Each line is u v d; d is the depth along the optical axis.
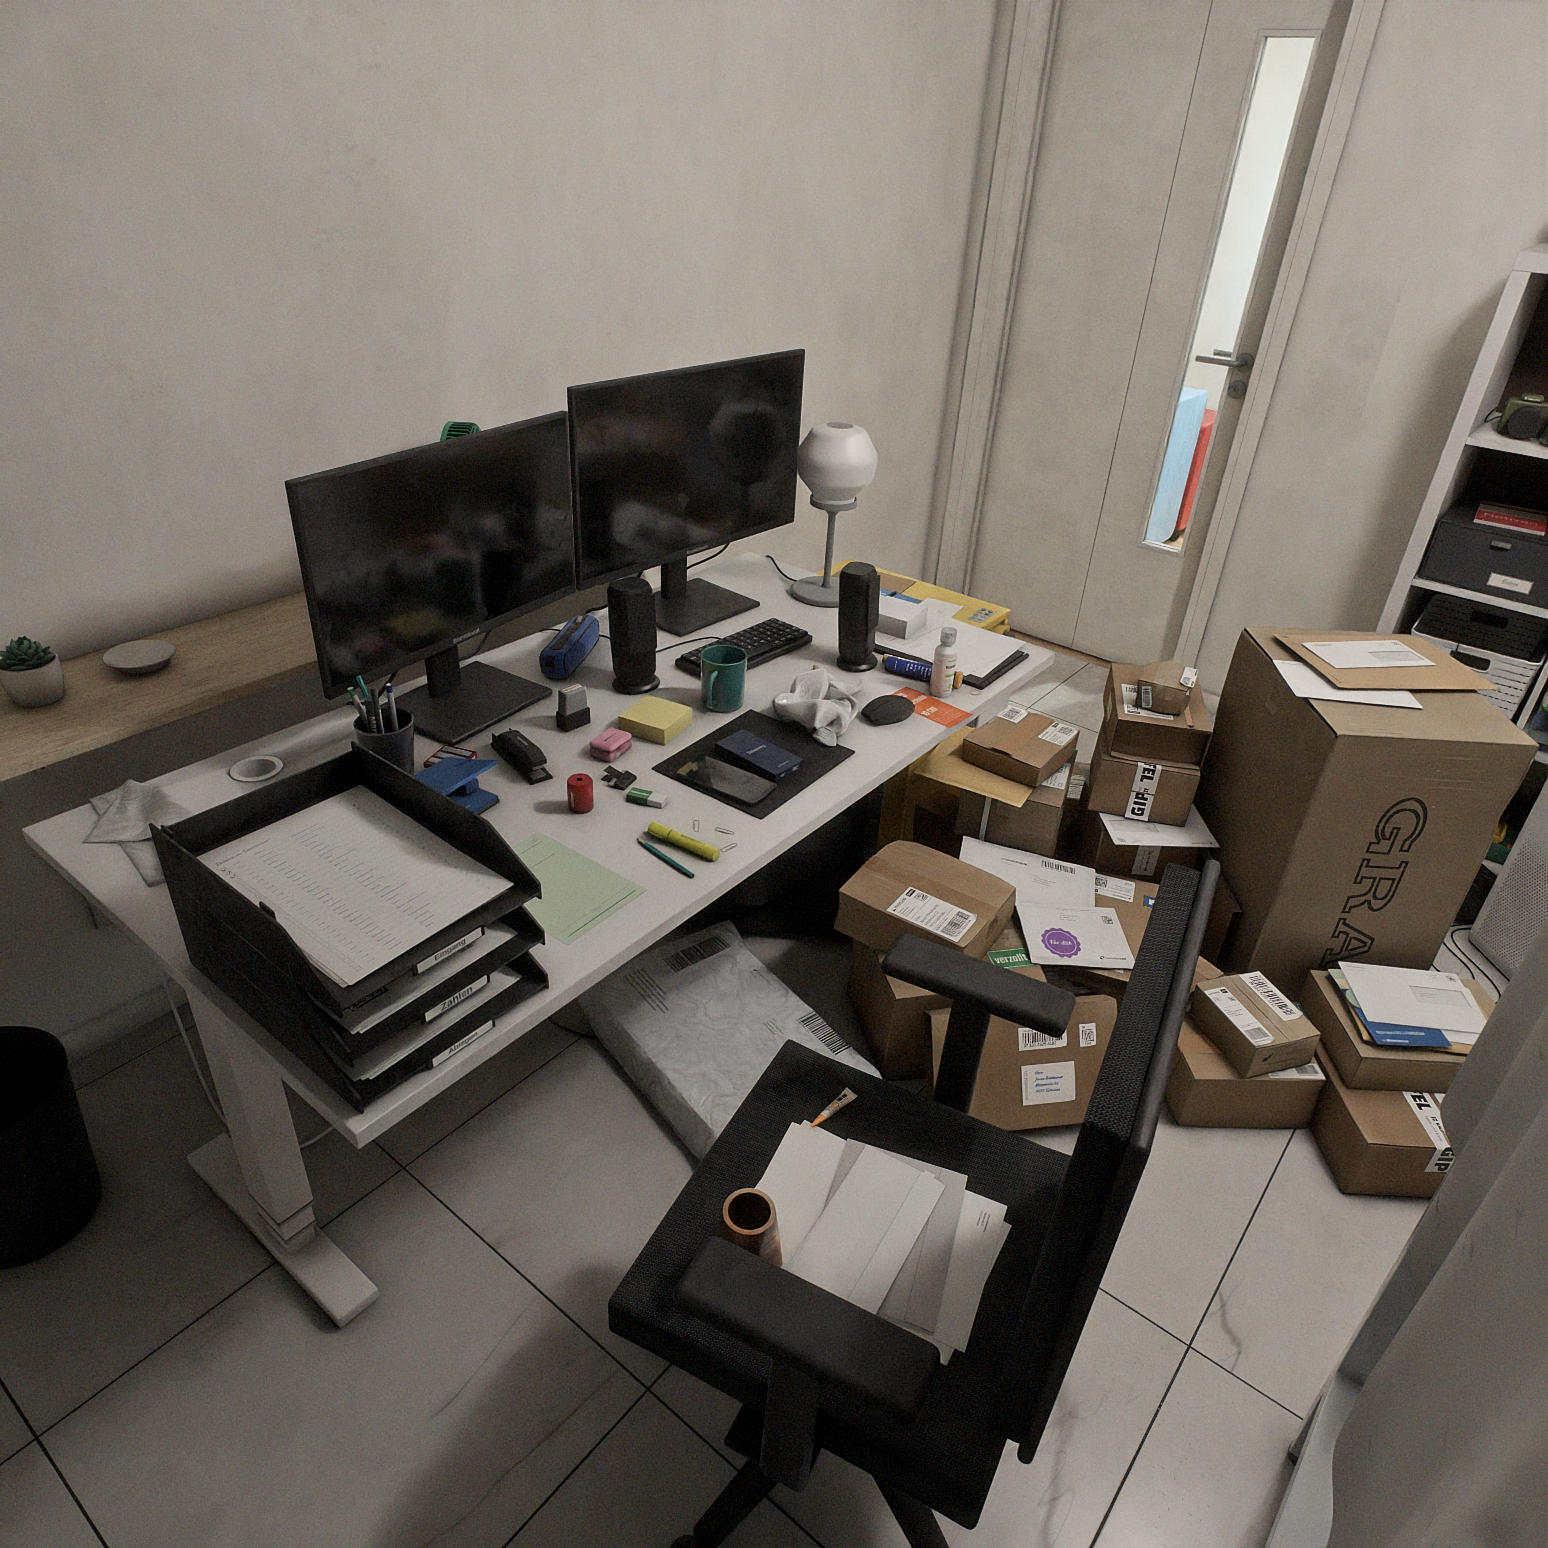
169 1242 1.769
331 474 1.481
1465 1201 0.846
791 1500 1.486
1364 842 2.037
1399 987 2.091
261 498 1.975
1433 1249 0.886
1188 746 2.318
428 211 2.024
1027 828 2.392
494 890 1.197
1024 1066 2.018
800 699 1.894
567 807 1.619
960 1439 1.127
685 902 1.440
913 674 2.035
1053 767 2.423
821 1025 2.159
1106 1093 0.864
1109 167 3.241
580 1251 1.791
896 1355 0.983
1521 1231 0.572
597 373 2.487
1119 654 3.826
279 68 1.739
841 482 2.169
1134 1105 0.856
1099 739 2.455
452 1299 1.709
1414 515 2.997
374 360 2.049
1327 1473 1.329
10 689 1.642
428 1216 1.833
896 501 3.742
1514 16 2.487
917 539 3.957
